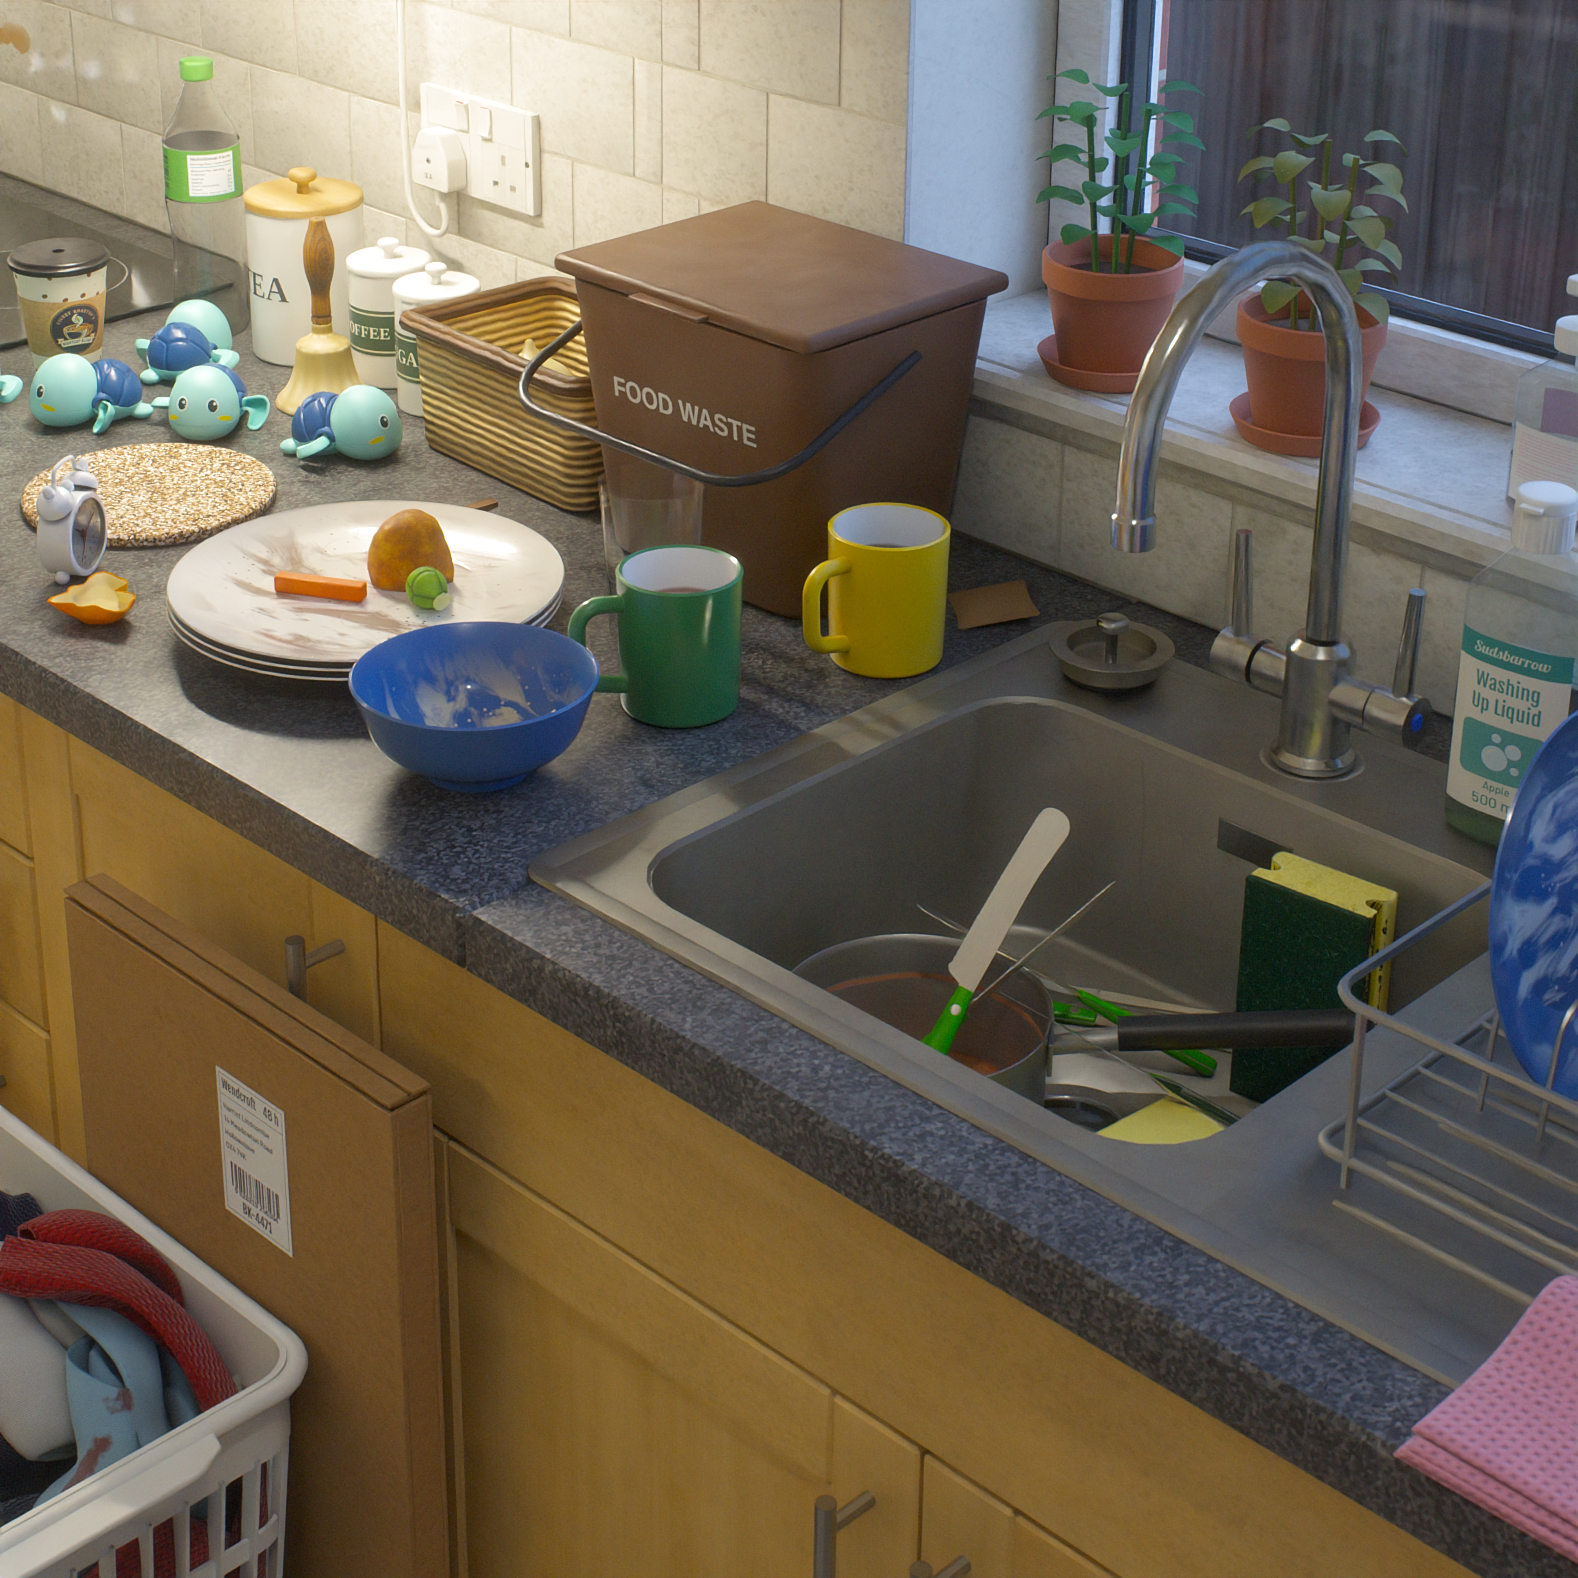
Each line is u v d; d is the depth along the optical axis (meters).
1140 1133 1.656
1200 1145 1.430
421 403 2.363
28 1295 1.751
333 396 2.282
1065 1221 1.374
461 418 2.254
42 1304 1.772
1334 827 1.752
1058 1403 1.404
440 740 1.710
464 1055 1.705
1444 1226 1.381
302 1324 1.772
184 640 1.910
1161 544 2.013
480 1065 1.695
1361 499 1.861
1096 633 1.948
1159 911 1.867
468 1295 1.779
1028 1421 1.423
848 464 1.964
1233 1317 1.309
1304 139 1.917
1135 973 1.890
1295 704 1.789
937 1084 1.474
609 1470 1.715
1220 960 1.838
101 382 2.334
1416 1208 1.394
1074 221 2.210
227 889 1.865
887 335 1.945
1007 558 2.114
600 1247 1.653
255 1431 1.726
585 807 1.751
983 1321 1.428
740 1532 1.633
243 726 1.846
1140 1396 1.361
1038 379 2.055
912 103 2.085
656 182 2.297
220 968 1.767
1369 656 1.908
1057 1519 1.426
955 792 1.892
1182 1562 1.369
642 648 1.831
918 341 1.972
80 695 1.891
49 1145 1.942
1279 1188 1.401
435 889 1.657
